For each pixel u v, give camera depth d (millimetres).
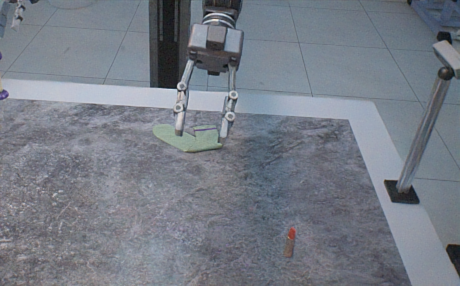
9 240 877
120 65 2753
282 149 1124
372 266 851
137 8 3475
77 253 857
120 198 975
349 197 996
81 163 1063
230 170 1057
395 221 944
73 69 2699
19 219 920
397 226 933
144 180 1022
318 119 1233
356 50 3001
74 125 1181
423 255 876
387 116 2390
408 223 941
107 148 1109
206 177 1036
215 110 1255
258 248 878
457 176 2023
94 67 2725
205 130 1175
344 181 1037
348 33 3213
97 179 1021
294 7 3577
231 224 925
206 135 1158
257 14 3444
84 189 994
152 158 1084
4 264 833
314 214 953
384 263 857
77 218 927
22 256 848
